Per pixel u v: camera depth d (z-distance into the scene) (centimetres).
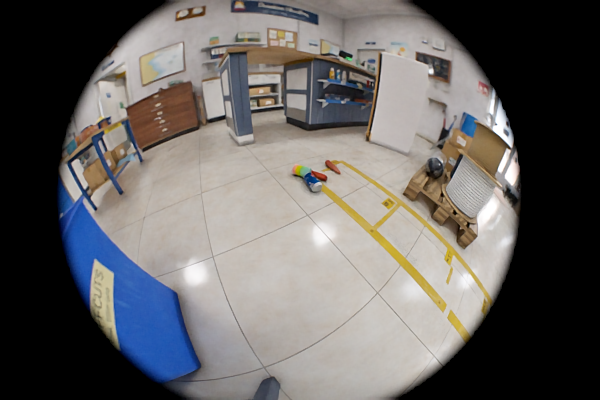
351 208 69.2
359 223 62.0
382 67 86.9
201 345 23.3
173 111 158.5
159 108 140.5
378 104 115.6
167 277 39.4
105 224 50.9
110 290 8.6
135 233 51.9
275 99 291.7
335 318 33.4
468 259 34.1
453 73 80.9
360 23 166.8
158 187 84.0
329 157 110.3
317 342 27.8
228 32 147.5
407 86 84.1
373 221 62.5
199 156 118.6
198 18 90.2
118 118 157.2
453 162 78.6
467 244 37.4
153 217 62.1
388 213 65.8
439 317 21.5
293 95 155.8
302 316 34.8
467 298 19.4
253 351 25.2
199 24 103.3
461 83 77.9
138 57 77.8
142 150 159.8
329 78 117.4
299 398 11.5
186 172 97.6
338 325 31.5
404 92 90.2
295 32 198.5
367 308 34.3
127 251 42.4
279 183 84.7
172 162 114.5
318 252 52.4
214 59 166.9
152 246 48.5
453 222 55.7
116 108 138.9
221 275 44.2
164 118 155.6
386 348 21.2
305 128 164.7
